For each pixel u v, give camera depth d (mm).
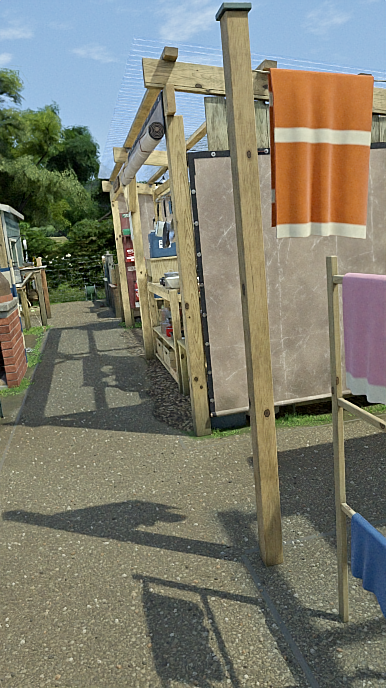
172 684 1386
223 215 2958
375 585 1290
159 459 2889
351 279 1228
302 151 1608
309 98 1601
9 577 1930
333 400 1424
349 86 1627
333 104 1624
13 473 2880
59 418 3784
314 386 3276
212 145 2900
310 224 1669
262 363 1710
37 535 2210
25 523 2320
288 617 1594
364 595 1658
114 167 6374
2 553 2095
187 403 3855
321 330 3219
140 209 7619
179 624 1610
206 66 2799
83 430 3479
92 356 5929
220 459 2813
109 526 2231
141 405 3913
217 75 2820
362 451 2739
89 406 4011
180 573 1865
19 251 11844
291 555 1908
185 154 2858
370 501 2230
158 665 1456
